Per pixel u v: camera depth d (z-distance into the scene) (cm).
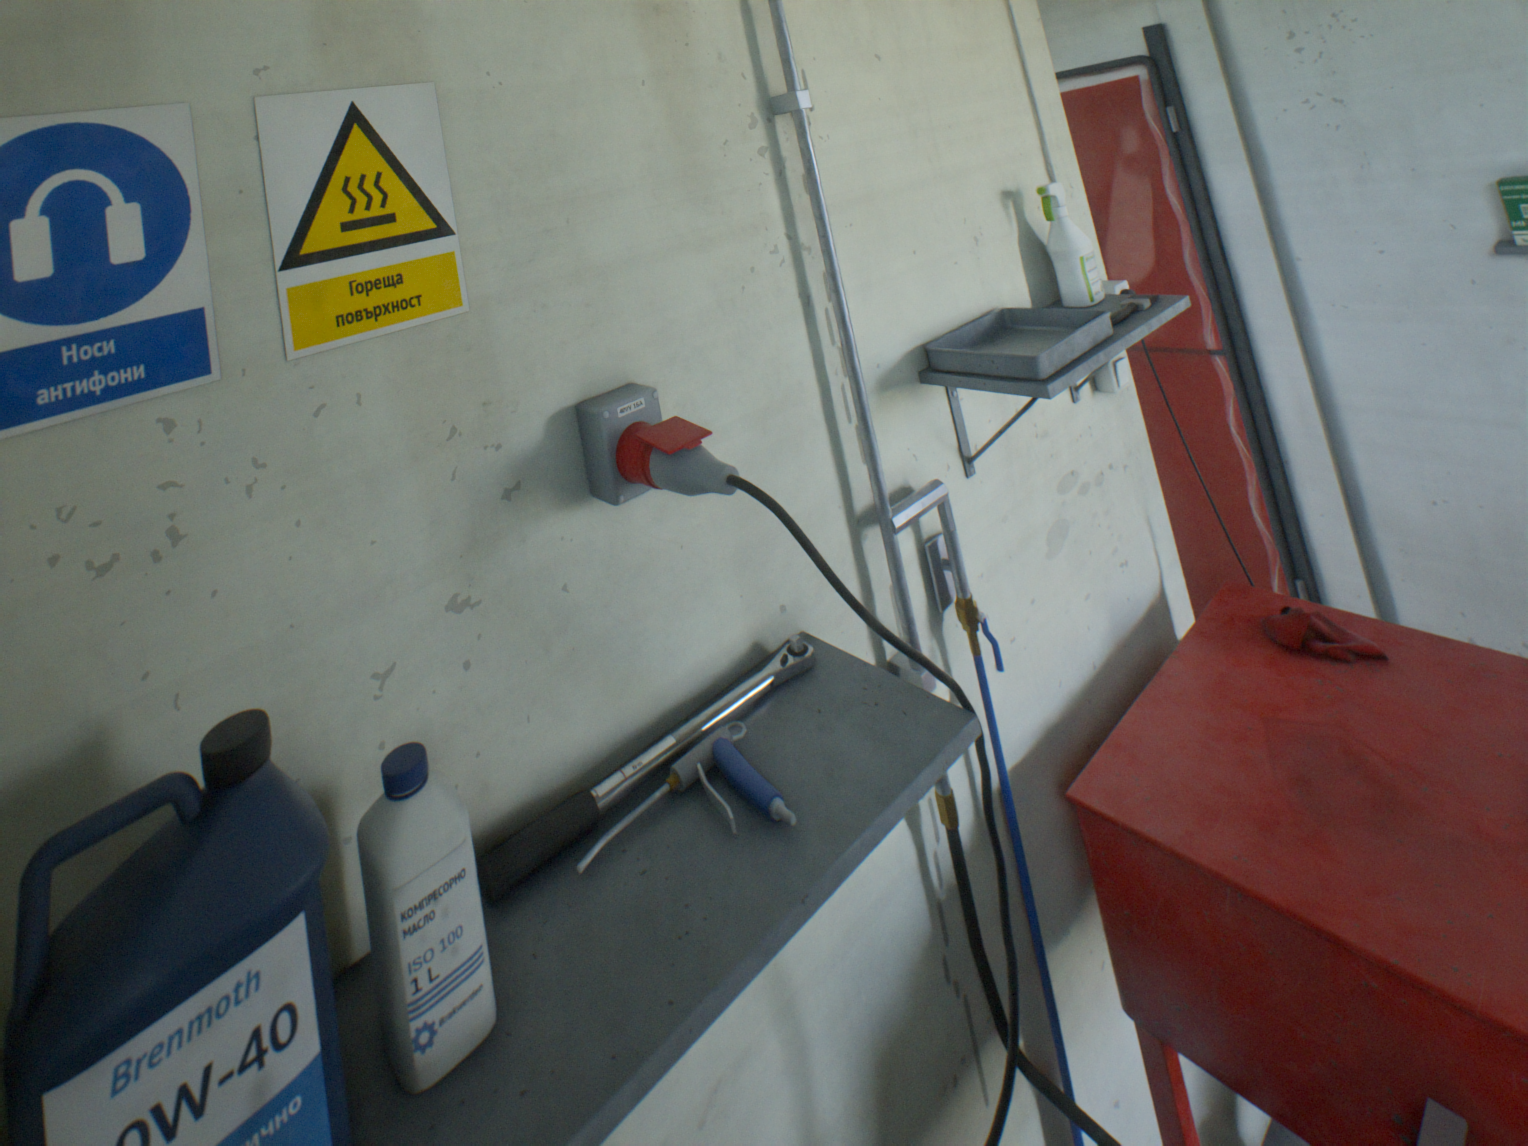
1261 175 239.4
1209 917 102.0
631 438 89.7
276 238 79.4
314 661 73.9
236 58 81.0
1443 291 209.5
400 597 79.2
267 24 83.4
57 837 52.7
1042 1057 115.7
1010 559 135.3
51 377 67.1
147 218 73.4
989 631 118.0
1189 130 248.7
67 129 71.3
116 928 51.9
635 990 63.7
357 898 72.0
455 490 84.5
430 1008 60.3
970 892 108.0
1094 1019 123.6
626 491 89.8
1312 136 228.9
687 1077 85.7
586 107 104.5
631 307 102.0
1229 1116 137.9
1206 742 120.2
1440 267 209.6
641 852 76.6
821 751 85.0
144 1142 48.2
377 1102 59.1
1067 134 177.9
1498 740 111.5
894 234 135.6
